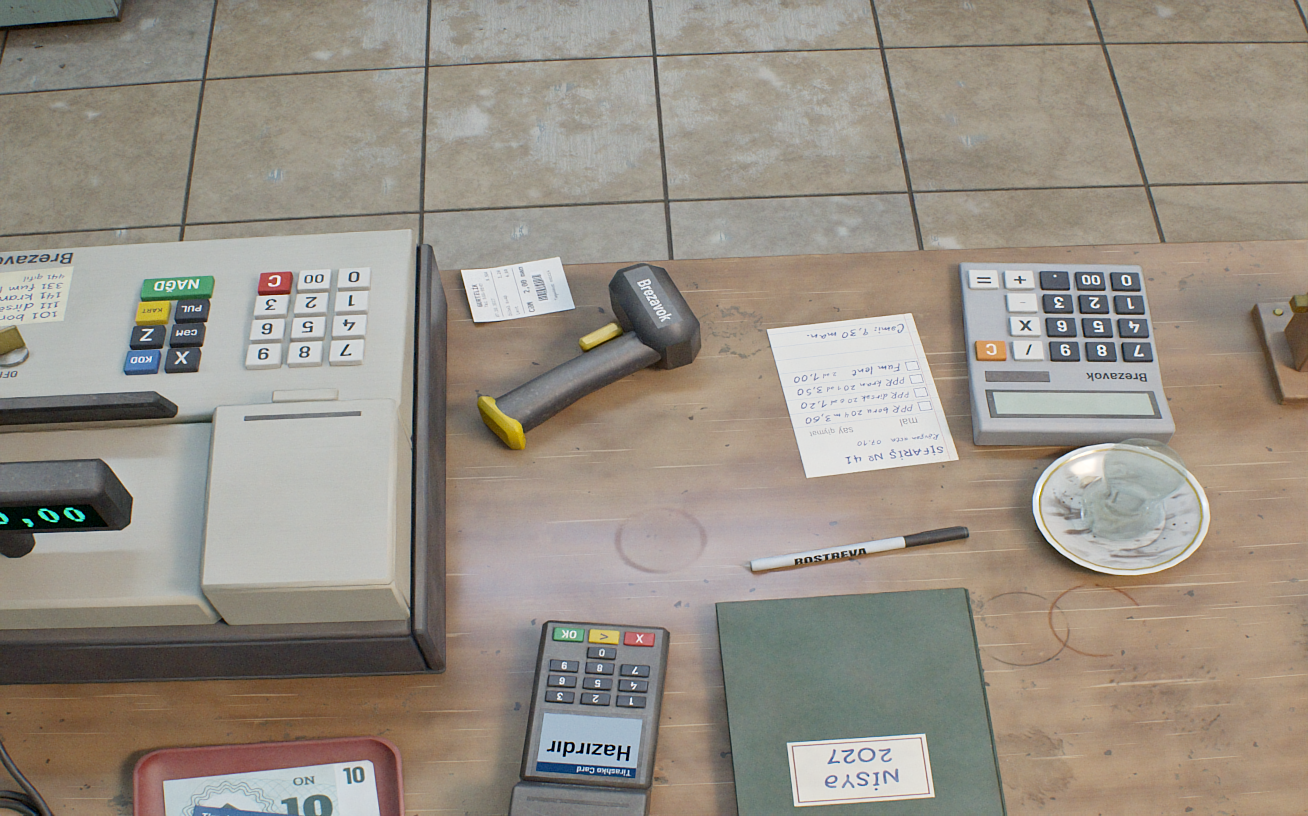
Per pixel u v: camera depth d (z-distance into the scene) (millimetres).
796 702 1142
